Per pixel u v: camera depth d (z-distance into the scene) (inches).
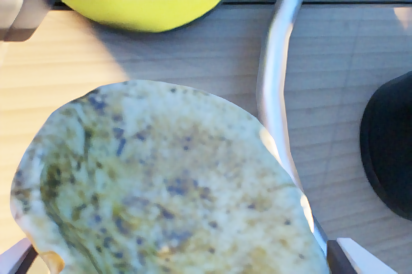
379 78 10.44
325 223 9.44
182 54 8.78
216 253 4.47
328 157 9.67
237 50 9.22
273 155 4.99
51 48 7.92
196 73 8.83
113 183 4.62
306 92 9.68
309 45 9.86
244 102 9.13
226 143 4.89
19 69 7.69
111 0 7.58
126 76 8.33
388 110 9.45
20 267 4.15
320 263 4.38
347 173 9.79
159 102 4.85
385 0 10.95
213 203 4.71
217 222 4.63
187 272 4.37
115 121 4.77
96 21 7.97
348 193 9.74
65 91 7.91
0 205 7.33
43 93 7.78
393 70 10.62
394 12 10.85
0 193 7.35
